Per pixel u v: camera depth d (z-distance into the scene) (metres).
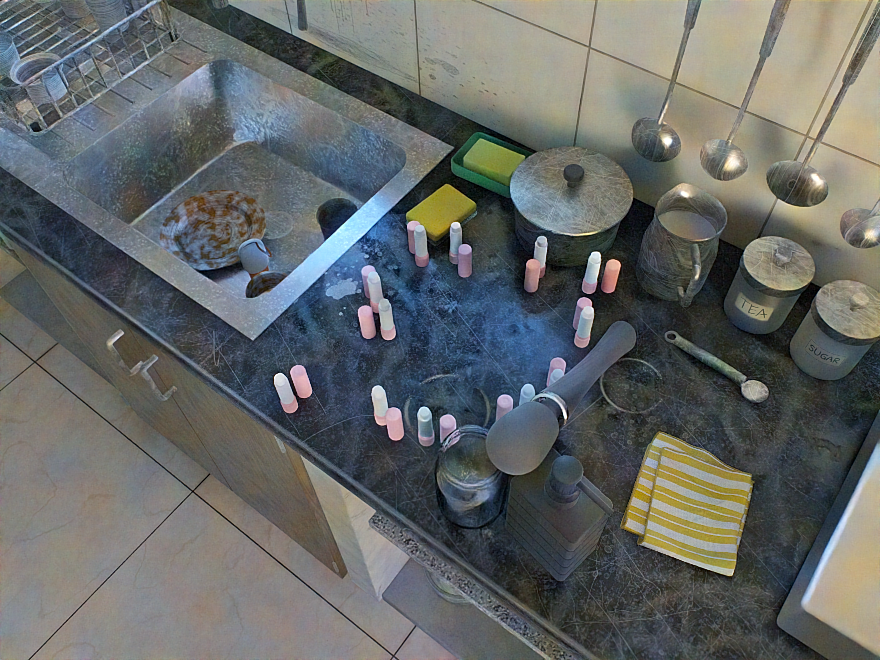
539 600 0.845
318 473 1.170
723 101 0.965
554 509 0.769
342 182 1.426
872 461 0.820
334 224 1.352
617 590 0.848
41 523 1.791
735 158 0.909
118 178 1.346
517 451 0.746
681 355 1.016
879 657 0.716
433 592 1.643
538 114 1.179
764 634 0.818
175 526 1.778
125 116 1.311
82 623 1.661
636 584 0.851
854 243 0.874
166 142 1.394
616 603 0.841
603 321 1.050
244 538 1.757
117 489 1.833
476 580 0.867
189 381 1.213
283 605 1.671
